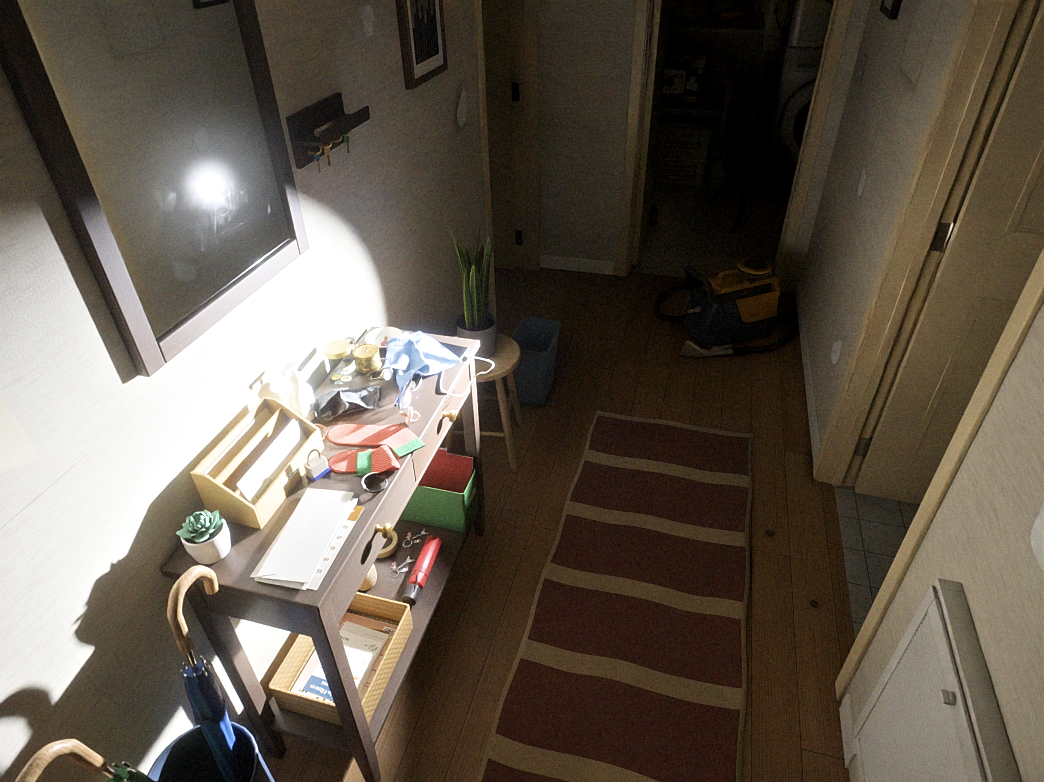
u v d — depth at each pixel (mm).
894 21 2433
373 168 1915
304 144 1516
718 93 5028
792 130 4662
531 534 2386
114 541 1196
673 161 5081
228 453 1413
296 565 1283
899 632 1524
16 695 1050
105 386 1128
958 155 1803
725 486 2548
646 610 2118
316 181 1647
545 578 2222
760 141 5273
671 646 2015
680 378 3131
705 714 1844
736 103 4169
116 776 1083
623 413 2930
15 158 928
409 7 1940
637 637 2042
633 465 2656
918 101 1990
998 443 1196
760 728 1817
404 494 1599
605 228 3845
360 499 1435
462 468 2155
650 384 3098
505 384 3123
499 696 1905
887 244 2044
